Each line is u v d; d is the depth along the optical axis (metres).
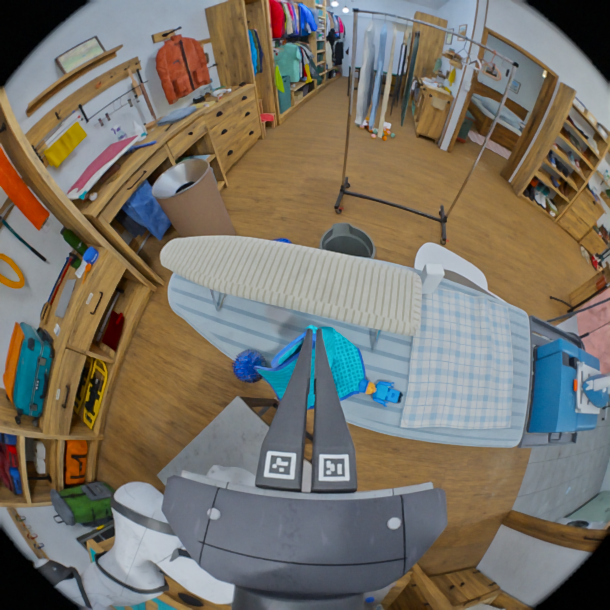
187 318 0.513
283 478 0.087
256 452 0.527
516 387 0.411
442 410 0.407
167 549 0.142
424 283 0.452
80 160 0.796
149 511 0.178
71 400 0.835
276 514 0.068
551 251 1.689
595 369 0.294
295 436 0.107
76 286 0.908
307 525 0.065
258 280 0.382
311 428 1.205
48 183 0.458
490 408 0.397
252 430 0.551
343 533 0.061
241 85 1.581
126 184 0.937
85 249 0.980
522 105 2.340
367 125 2.426
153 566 0.131
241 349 0.480
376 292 0.368
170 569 0.119
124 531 0.134
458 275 0.656
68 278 0.939
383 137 2.293
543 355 0.416
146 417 1.210
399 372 0.452
